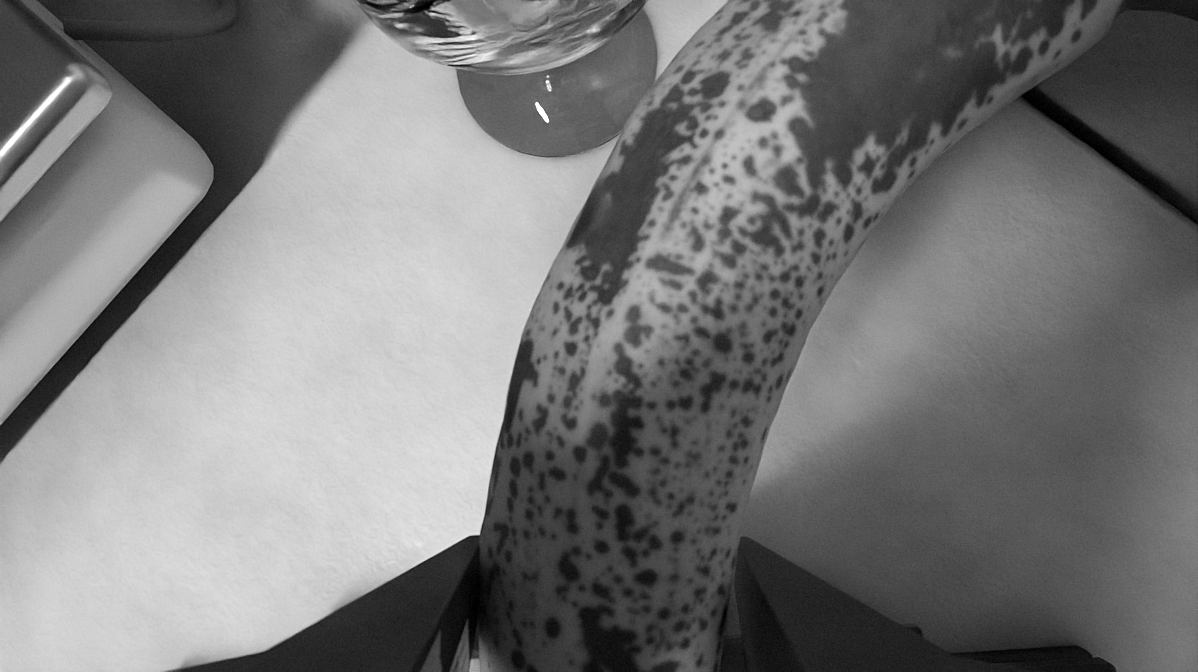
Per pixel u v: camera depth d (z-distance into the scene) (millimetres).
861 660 81
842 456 247
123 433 265
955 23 104
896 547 242
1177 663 232
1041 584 238
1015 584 238
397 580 103
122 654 256
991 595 238
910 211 254
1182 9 127
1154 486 239
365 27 276
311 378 262
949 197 254
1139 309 245
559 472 100
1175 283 245
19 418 268
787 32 102
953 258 251
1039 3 109
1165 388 242
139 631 257
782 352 104
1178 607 234
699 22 267
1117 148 262
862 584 242
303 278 267
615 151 111
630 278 99
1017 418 244
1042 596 237
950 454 244
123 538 261
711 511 102
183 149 234
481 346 259
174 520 260
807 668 79
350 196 269
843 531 244
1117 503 239
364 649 83
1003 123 255
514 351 258
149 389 266
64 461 265
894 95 103
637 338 98
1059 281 248
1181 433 240
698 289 98
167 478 262
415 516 254
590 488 98
